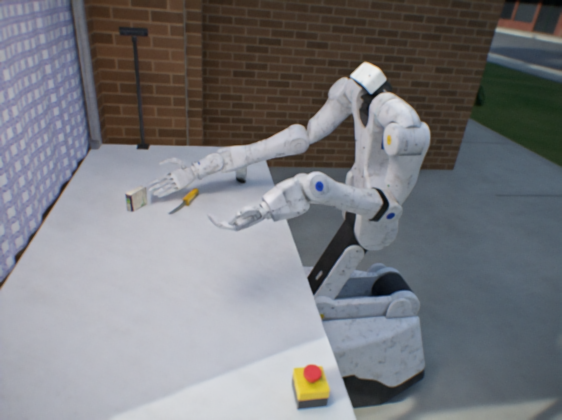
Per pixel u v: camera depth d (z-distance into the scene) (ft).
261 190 6.016
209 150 7.229
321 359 3.368
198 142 9.637
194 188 5.630
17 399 2.828
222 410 2.892
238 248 4.660
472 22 11.903
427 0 11.404
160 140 8.738
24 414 2.739
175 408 2.873
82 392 2.918
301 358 3.359
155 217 5.091
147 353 3.266
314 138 5.387
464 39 12.104
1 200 3.922
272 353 3.378
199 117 9.360
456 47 12.180
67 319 3.504
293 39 11.311
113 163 6.389
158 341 3.382
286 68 11.654
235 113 12.029
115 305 3.700
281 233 5.023
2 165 3.893
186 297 3.875
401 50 11.951
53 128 5.313
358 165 4.846
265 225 5.156
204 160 5.416
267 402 2.978
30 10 4.558
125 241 4.585
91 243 4.495
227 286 4.066
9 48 4.051
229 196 5.760
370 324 5.441
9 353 3.151
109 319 3.547
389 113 3.914
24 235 4.324
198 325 3.577
